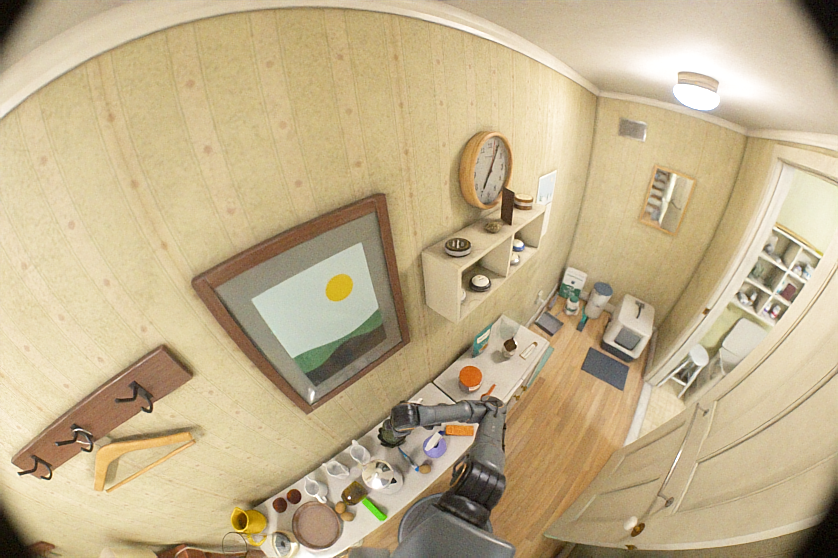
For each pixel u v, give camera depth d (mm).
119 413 228
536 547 808
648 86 756
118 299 223
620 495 627
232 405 452
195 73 192
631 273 1871
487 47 514
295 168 376
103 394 201
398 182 543
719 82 286
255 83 262
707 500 191
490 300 1231
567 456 1250
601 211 1883
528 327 2263
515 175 898
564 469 1182
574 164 1436
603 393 1558
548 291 2331
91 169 138
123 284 226
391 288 647
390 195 545
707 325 961
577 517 767
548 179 1160
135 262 235
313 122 358
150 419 297
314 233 432
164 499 328
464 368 1074
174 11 110
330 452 833
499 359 1193
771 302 612
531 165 965
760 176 478
